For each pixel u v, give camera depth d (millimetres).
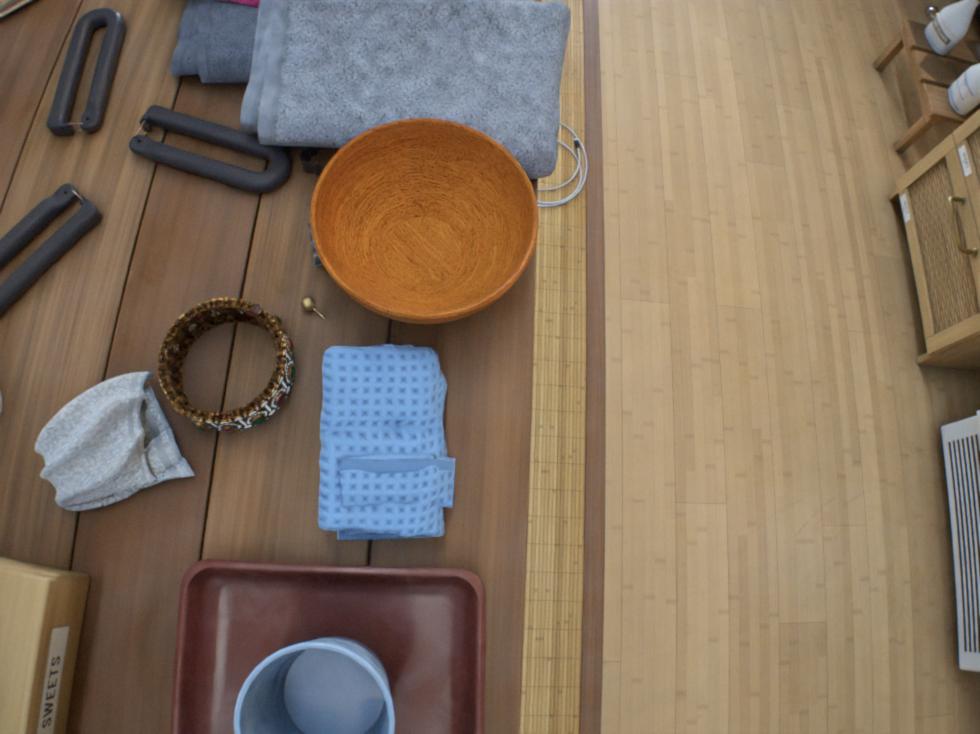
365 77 365
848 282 1286
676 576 1070
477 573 342
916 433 1203
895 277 1306
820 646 1059
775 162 1354
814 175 1358
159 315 362
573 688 998
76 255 366
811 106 1419
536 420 1122
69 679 294
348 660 312
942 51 1317
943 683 1060
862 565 1111
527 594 1034
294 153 403
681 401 1164
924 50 1336
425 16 364
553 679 999
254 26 394
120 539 324
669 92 1375
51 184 378
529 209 355
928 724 1035
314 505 342
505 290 334
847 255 1306
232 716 301
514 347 382
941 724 1037
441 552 343
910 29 1341
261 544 332
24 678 247
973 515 1067
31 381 341
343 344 370
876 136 1421
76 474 306
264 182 383
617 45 1398
